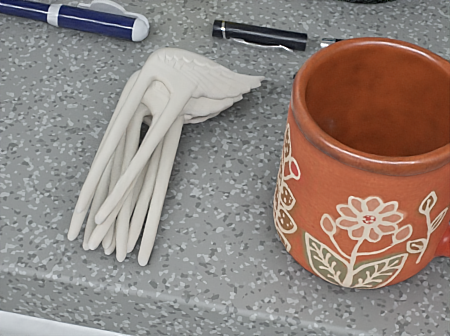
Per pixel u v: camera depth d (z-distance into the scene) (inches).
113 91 25.63
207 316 22.07
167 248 22.73
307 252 21.71
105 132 23.44
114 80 25.87
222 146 24.67
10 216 23.06
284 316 21.78
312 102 21.86
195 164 24.28
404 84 22.08
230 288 22.15
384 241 20.84
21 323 24.62
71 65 26.13
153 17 27.41
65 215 23.16
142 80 23.92
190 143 24.68
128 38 26.50
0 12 27.02
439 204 20.66
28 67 26.01
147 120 24.85
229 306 21.87
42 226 22.93
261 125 25.16
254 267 22.52
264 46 26.71
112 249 22.52
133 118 24.09
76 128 24.81
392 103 22.53
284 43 26.65
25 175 23.82
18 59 26.18
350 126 23.12
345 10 27.96
